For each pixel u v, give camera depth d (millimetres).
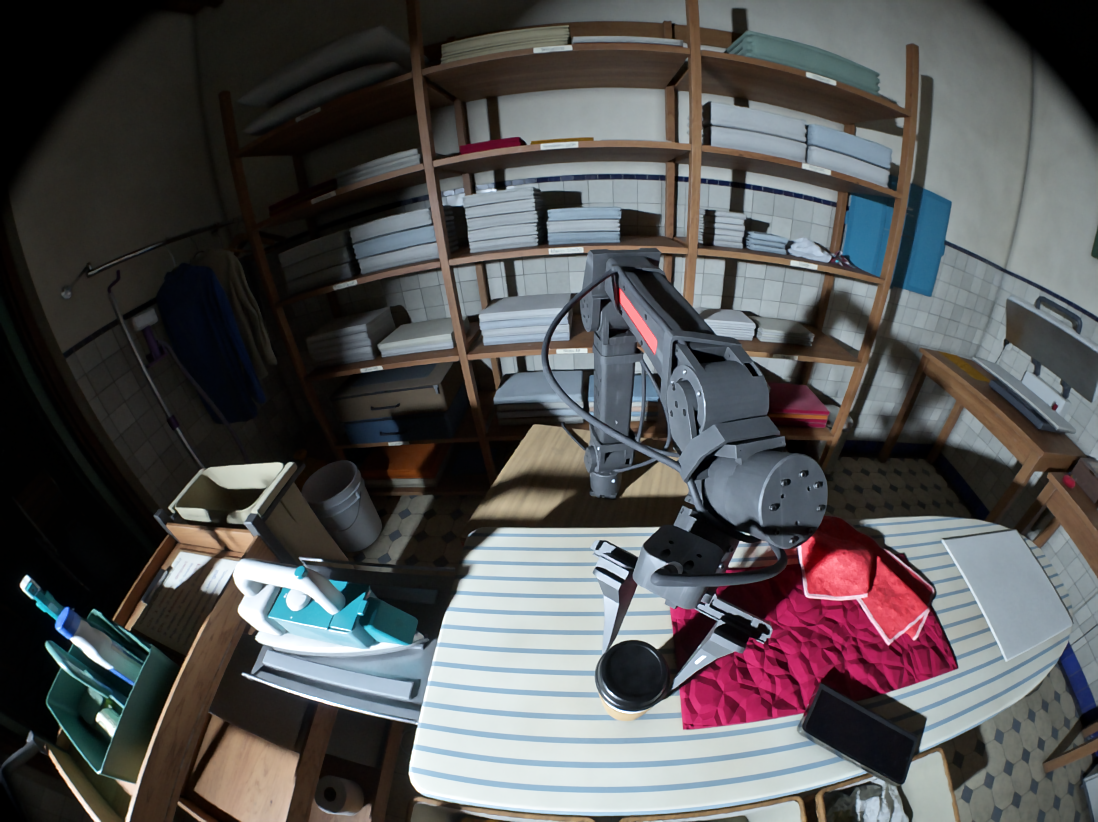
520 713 358
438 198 925
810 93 662
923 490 1723
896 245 860
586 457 673
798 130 725
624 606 328
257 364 1238
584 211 1027
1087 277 492
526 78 795
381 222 1027
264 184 1063
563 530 552
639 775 302
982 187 782
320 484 1596
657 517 675
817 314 1473
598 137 1069
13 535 1769
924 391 1655
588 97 952
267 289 1072
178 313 900
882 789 633
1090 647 565
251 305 1082
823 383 1729
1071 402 771
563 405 1542
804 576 449
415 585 513
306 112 647
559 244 1111
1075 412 753
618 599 306
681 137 1039
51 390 532
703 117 790
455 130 1039
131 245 672
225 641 408
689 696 357
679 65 669
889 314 1400
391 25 662
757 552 496
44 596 187
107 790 172
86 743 175
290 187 1105
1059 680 672
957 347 1417
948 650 325
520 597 470
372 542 1685
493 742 334
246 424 1569
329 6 520
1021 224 779
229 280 973
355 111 761
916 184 924
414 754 320
